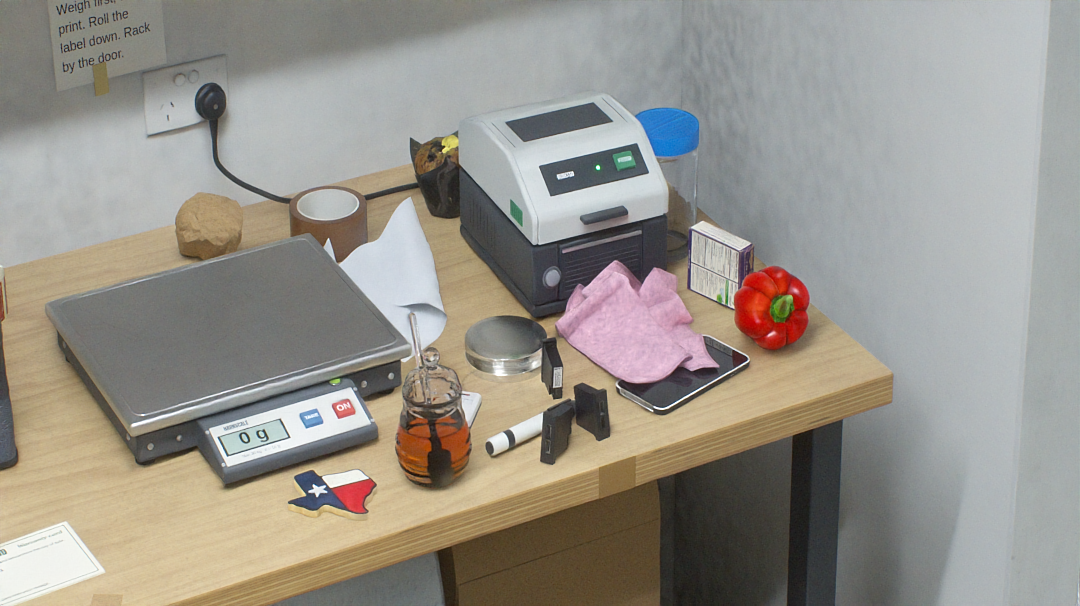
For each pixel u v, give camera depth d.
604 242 3.346
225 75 3.534
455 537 3.014
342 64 3.622
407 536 2.982
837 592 3.768
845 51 3.493
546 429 3.074
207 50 3.520
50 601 2.869
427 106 3.708
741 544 3.994
